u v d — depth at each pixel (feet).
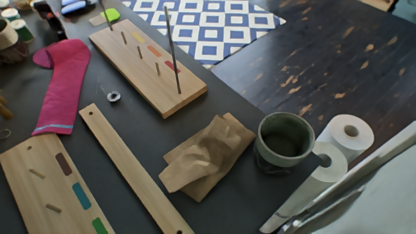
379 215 1.114
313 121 4.835
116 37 1.895
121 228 1.136
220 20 6.865
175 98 1.523
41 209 1.152
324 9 7.173
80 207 1.156
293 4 7.348
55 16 1.840
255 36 6.420
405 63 5.782
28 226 1.109
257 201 1.204
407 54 5.968
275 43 6.268
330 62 5.831
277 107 5.050
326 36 6.420
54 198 1.182
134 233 1.123
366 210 1.328
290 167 1.151
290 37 6.408
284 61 5.866
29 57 1.857
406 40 6.285
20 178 1.244
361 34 6.456
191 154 1.304
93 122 1.454
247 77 5.564
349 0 7.448
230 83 5.460
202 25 6.734
